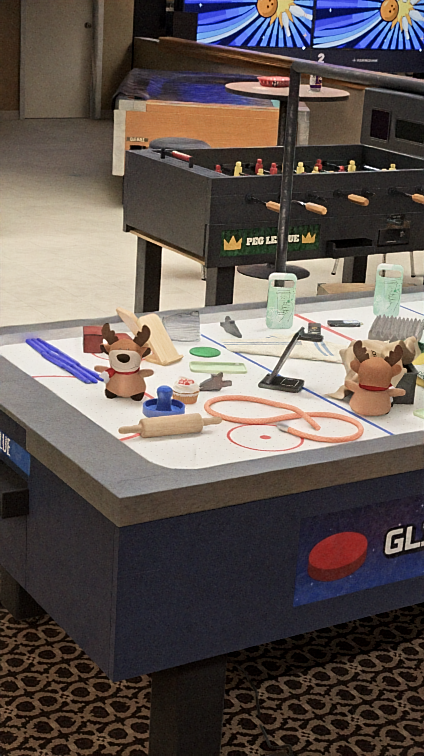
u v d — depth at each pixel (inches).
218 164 239.28
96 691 126.90
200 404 118.16
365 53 600.04
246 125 349.12
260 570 103.54
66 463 101.40
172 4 681.12
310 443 110.31
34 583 110.42
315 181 216.96
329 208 220.14
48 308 259.11
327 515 105.54
